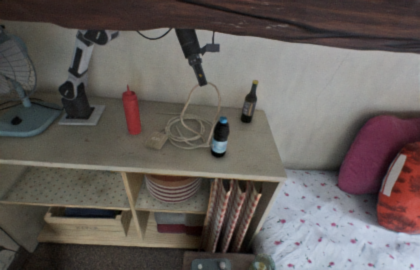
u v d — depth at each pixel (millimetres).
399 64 942
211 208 1008
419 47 292
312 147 1274
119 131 867
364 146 1065
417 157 929
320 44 299
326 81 997
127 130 876
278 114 1120
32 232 1208
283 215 1065
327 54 915
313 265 934
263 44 890
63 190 1057
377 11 259
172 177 957
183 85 1014
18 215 1102
